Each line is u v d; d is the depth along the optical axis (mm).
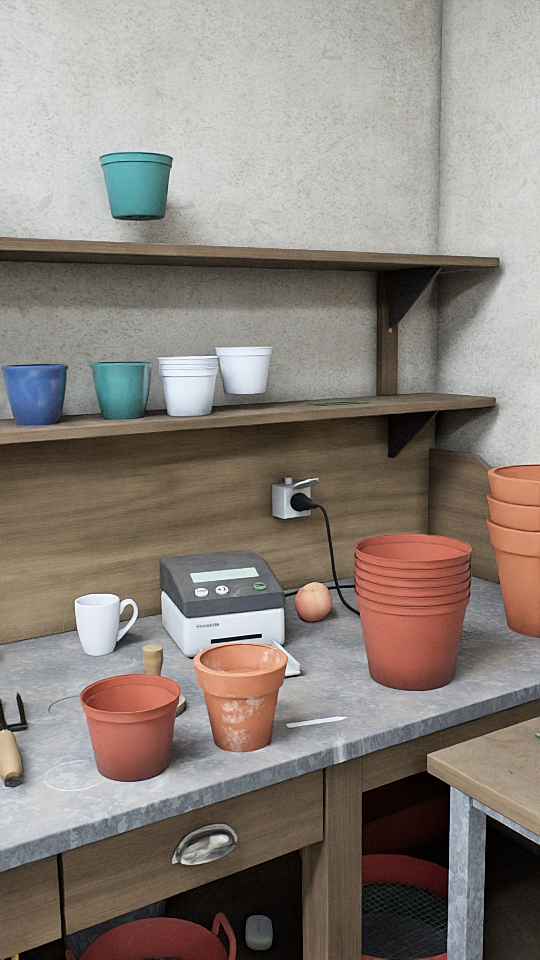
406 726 1434
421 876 1967
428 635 1530
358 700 1527
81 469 1864
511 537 1780
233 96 1963
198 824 1285
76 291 1835
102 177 1833
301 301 2124
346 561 2264
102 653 1753
